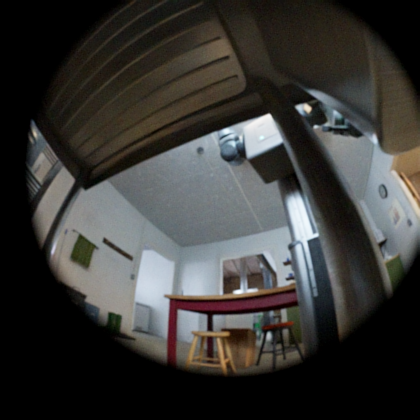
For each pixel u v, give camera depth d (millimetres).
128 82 325
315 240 510
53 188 1660
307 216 587
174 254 4089
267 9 171
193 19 250
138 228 3278
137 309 2885
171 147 401
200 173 2784
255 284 8401
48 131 354
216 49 297
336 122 435
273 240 3752
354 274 69
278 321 6091
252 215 3541
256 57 311
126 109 364
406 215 1679
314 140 154
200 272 3781
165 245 3903
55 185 1709
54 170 415
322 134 2342
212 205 3306
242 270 7326
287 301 929
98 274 1936
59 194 1752
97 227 2314
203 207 3343
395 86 71
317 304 366
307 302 387
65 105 323
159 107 374
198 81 341
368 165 2734
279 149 634
